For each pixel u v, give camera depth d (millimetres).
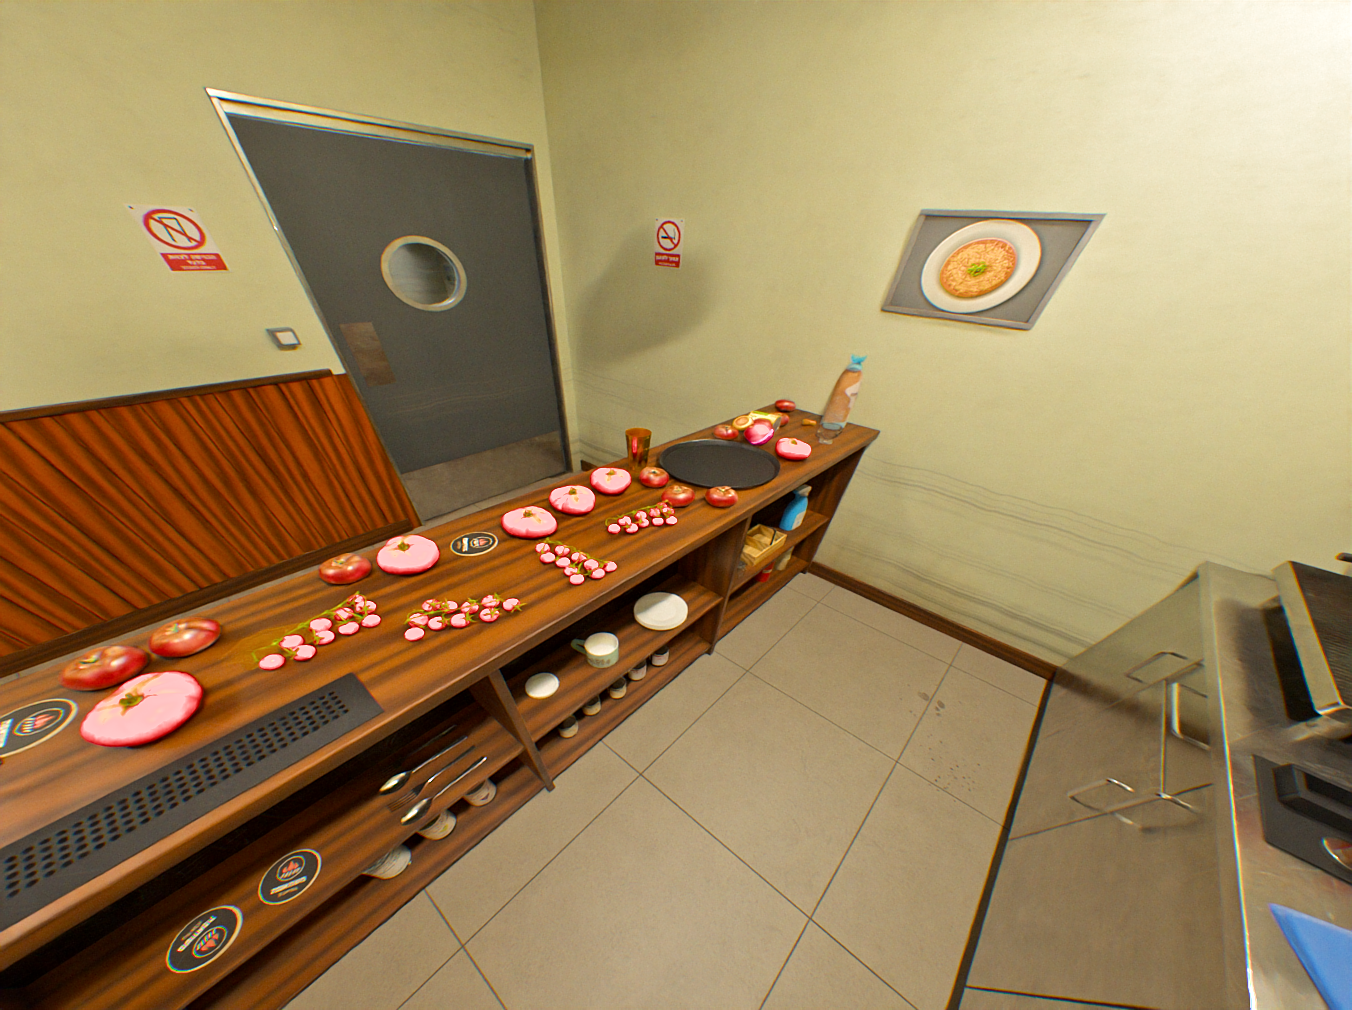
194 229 1387
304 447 1924
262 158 1424
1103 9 942
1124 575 1498
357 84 1458
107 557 1669
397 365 2039
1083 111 1029
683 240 1804
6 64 1054
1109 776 1090
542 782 1348
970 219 1245
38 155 1144
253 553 2016
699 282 1863
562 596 877
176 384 1551
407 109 1573
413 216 1777
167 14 1160
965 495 1675
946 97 1148
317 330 1741
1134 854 871
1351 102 837
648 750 1541
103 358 1405
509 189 1961
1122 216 1079
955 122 1163
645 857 1280
